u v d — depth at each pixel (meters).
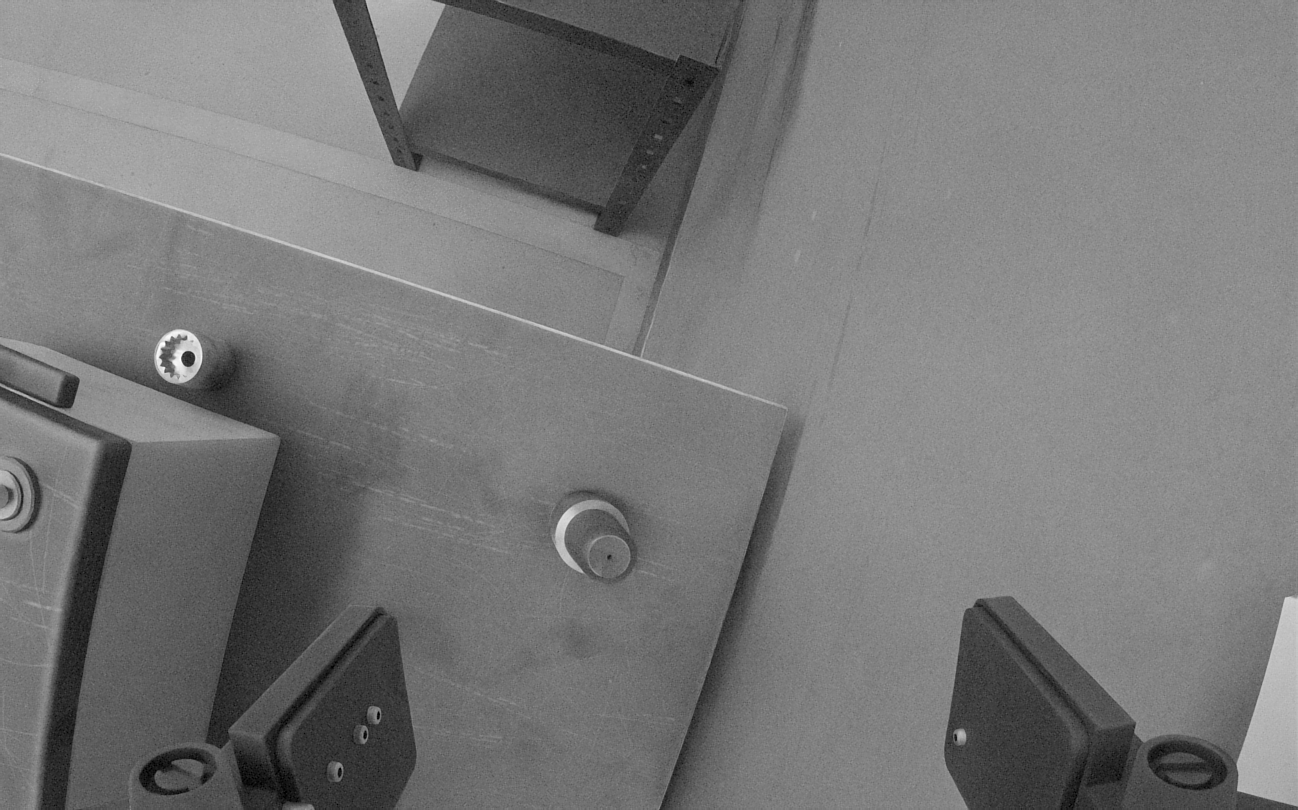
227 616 0.365
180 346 0.352
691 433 0.423
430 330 0.405
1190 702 0.134
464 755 0.393
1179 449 0.164
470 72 1.105
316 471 0.391
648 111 1.142
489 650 0.399
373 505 0.395
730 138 0.972
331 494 0.392
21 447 0.188
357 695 0.094
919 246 0.355
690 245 1.021
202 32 1.159
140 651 0.253
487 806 0.392
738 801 0.344
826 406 0.413
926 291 0.335
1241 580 0.132
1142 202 0.201
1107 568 0.178
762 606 0.408
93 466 0.192
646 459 0.419
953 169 0.339
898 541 0.294
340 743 0.088
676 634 0.415
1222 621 0.134
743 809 0.336
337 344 0.397
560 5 0.636
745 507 0.425
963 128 0.338
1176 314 0.177
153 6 1.146
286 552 0.386
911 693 0.247
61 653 0.188
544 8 0.633
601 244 1.239
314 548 0.389
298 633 0.384
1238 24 0.164
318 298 0.397
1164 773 0.060
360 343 0.399
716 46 0.655
